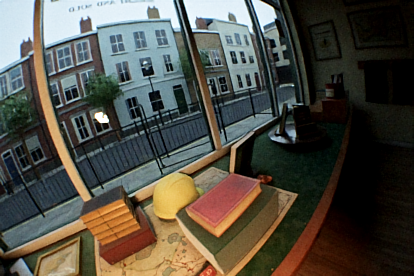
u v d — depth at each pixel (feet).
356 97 4.876
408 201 1.615
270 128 4.824
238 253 1.178
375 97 3.886
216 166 3.341
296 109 2.913
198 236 1.176
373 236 1.717
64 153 1.794
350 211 2.686
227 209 1.243
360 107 4.857
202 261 1.302
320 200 1.561
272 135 3.546
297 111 2.914
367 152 4.363
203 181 2.883
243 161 2.443
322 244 2.341
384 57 2.974
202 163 3.440
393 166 2.920
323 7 4.111
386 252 1.196
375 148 4.292
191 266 1.262
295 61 6.098
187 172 3.235
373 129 4.552
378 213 2.085
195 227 1.288
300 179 2.091
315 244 2.431
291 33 5.635
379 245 1.443
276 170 2.544
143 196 2.702
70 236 1.803
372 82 3.785
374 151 4.172
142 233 1.552
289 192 1.923
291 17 5.168
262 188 1.571
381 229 1.699
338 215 2.797
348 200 3.023
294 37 5.628
